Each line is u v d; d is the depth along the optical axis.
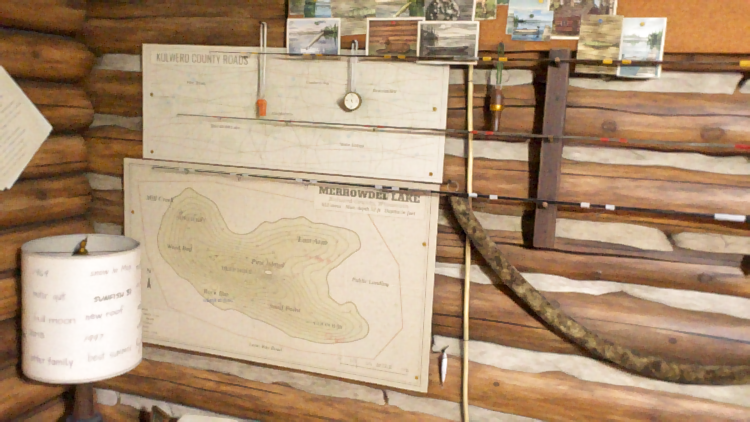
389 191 1.824
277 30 1.877
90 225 2.185
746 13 1.496
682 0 1.532
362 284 1.883
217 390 2.102
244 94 1.930
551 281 1.752
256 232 1.969
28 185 1.966
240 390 2.079
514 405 1.810
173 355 2.168
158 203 2.064
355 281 1.889
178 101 2.002
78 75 2.089
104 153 2.122
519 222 1.767
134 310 1.864
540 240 1.671
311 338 1.955
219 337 2.055
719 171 1.597
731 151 1.585
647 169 1.646
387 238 1.843
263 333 2.004
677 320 1.654
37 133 1.887
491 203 1.764
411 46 1.733
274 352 2.000
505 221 1.777
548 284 1.758
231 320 2.034
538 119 1.693
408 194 1.808
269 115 1.914
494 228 1.777
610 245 1.692
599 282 1.715
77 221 2.150
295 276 1.947
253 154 1.945
